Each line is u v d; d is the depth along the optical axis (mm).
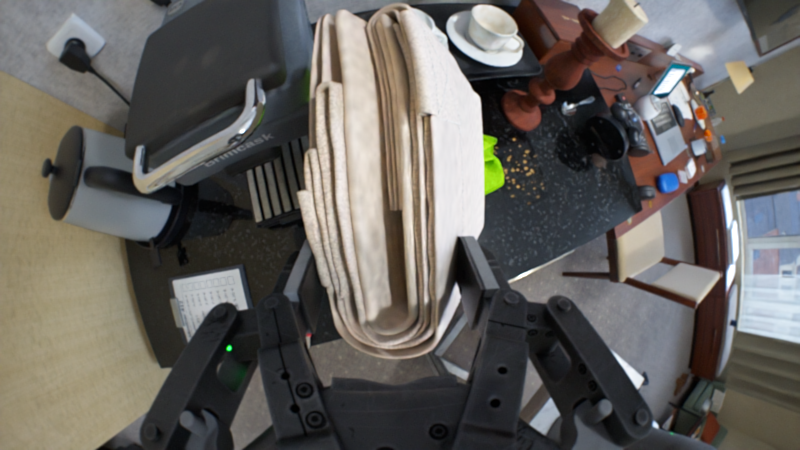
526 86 396
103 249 260
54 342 98
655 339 1367
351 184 89
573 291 1293
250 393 1090
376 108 95
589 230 389
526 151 385
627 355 1323
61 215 106
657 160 564
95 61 143
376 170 100
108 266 266
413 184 92
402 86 83
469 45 367
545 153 389
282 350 57
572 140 398
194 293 318
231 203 338
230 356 76
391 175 100
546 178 386
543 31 341
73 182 110
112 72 190
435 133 83
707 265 1278
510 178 379
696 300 458
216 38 93
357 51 82
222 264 331
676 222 1461
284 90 120
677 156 588
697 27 306
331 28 82
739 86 321
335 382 57
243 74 94
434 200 89
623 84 570
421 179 89
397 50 80
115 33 136
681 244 1460
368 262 98
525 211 378
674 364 1402
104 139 155
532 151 387
